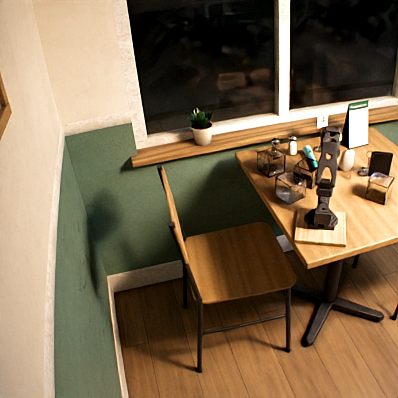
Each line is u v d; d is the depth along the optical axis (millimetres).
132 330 1903
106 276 2014
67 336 920
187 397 1599
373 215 1329
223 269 1576
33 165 967
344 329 1812
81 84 1473
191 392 1617
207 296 1470
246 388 1615
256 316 1925
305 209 1363
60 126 1515
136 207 1854
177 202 1898
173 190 1855
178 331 1885
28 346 632
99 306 1544
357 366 1643
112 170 1716
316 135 1890
